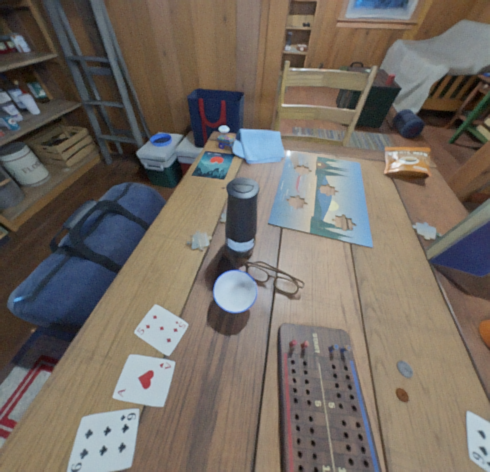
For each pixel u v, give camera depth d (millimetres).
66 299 520
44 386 334
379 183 691
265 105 1547
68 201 1734
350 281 457
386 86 2352
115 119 1963
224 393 329
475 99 2594
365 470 261
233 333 387
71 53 1510
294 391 322
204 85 1557
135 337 381
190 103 1315
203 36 1339
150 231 548
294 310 415
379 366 354
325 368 332
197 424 306
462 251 440
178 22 1315
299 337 361
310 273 469
